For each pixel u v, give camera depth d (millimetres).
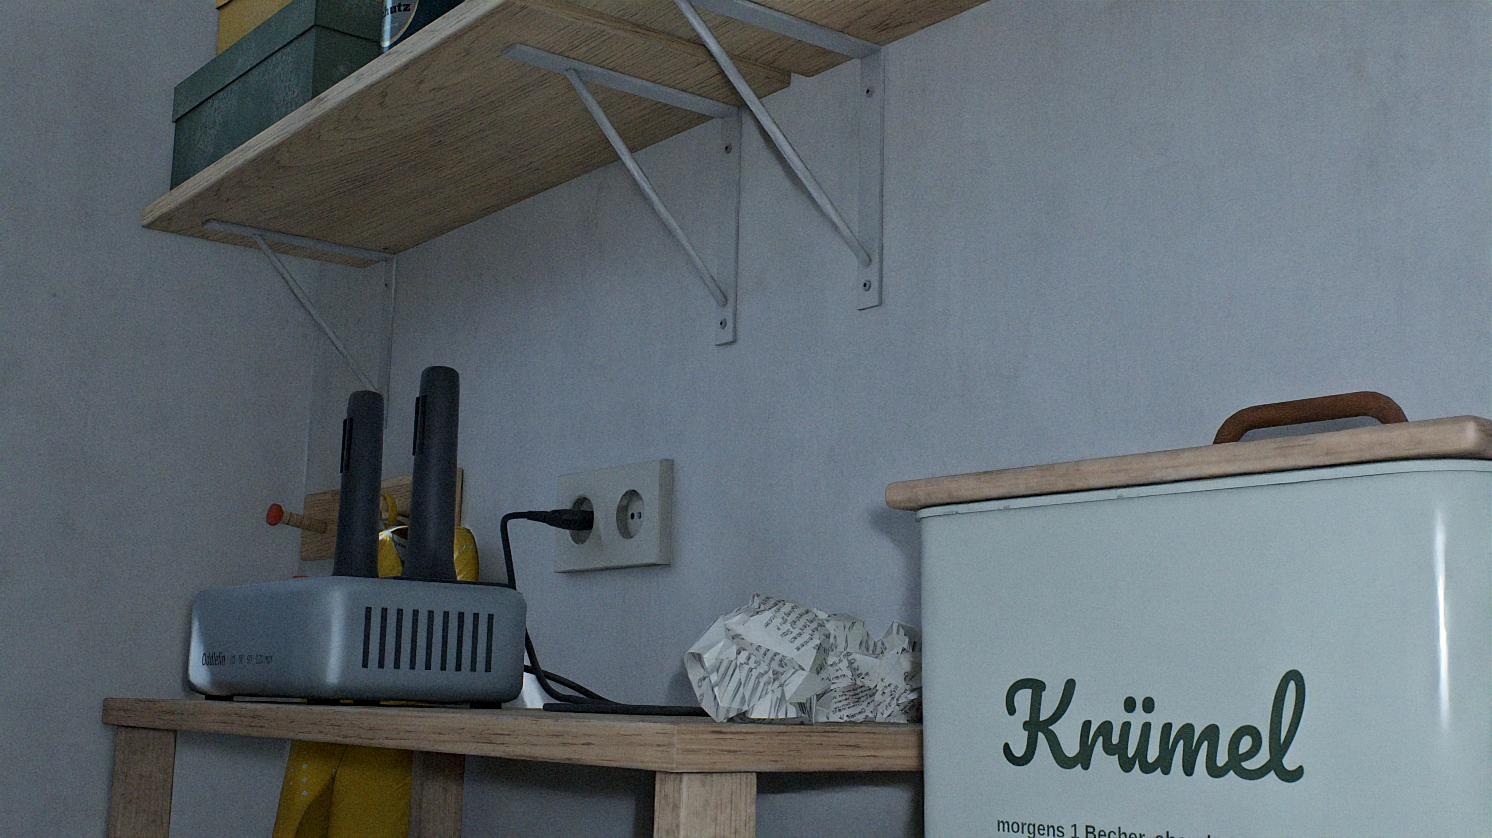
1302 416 684
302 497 1843
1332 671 544
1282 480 563
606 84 1220
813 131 1200
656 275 1339
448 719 857
